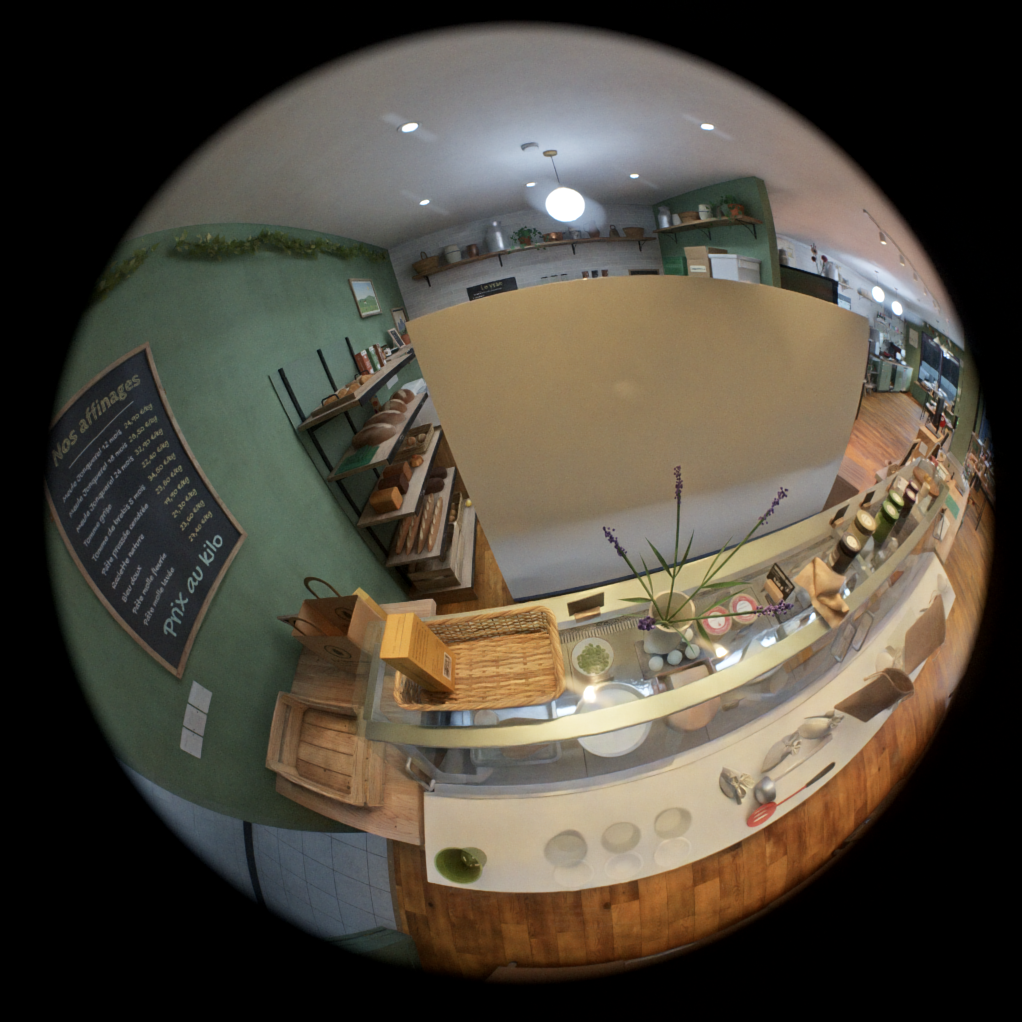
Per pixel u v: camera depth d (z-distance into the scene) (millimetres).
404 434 1593
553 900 469
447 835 422
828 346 512
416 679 421
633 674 873
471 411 676
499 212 2297
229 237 479
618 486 839
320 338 1407
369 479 1855
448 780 597
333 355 1540
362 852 685
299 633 705
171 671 307
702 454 780
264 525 925
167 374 417
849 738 242
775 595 425
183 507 526
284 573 985
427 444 2080
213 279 505
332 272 1467
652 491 858
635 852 312
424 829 441
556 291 513
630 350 596
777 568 426
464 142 739
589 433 729
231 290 638
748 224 1151
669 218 1949
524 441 734
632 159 1024
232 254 553
